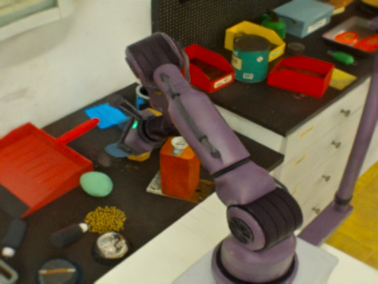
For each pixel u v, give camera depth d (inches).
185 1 58.59
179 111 29.10
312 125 61.04
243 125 61.06
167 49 30.03
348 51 70.32
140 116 43.73
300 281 32.10
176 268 40.63
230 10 68.59
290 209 28.26
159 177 49.92
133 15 57.78
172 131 41.60
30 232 44.03
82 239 43.71
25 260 41.63
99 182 46.32
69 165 50.78
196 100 29.14
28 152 51.99
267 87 62.92
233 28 69.24
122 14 56.46
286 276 31.24
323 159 70.70
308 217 80.32
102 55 57.57
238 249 29.83
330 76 62.60
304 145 62.50
